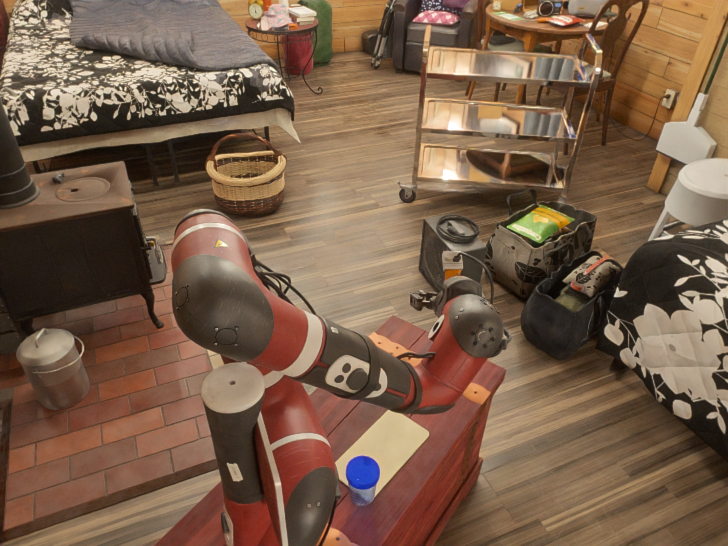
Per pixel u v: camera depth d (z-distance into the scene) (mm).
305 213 3226
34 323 2444
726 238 2005
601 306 2204
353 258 2890
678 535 1765
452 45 4859
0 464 1908
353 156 3818
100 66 3271
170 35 3537
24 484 1843
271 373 958
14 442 1969
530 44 3785
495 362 2332
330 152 3859
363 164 3727
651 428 2085
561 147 3996
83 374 2104
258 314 676
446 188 3492
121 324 2450
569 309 2297
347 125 4228
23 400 2114
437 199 3383
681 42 3768
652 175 3503
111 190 2150
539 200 3397
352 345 777
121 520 1765
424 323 2511
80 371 2080
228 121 3331
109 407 2096
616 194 3474
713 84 3041
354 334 803
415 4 5052
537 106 3321
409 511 1276
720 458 1990
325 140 4011
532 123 3136
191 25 3895
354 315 2544
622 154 3924
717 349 1784
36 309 2164
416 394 857
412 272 2806
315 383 765
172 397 2138
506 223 2672
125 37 3509
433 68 2942
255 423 752
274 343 696
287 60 4722
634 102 4212
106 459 1922
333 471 936
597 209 3327
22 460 1913
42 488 1833
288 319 711
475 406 1490
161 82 3083
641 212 3309
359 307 2588
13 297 2100
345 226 3127
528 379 2262
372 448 1376
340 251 2936
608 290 2280
